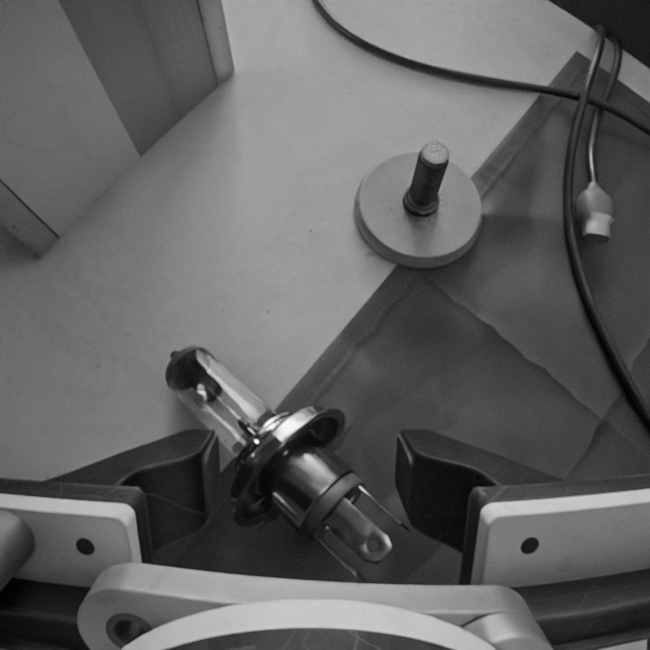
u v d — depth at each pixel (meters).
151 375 0.168
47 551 0.068
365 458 0.160
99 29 0.132
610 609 0.063
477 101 0.197
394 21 0.209
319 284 0.176
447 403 0.165
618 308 0.173
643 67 0.206
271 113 0.195
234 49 0.205
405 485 0.130
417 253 0.172
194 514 0.122
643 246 0.179
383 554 0.116
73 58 0.132
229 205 0.184
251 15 0.211
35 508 0.068
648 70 0.206
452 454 0.121
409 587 0.055
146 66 0.159
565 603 0.065
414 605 0.052
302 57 0.203
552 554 0.070
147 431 0.163
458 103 0.197
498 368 0.167
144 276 0.177
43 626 0.062
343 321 0.173
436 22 0.210
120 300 0.175
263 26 0.209
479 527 0.072
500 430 0.162
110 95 0.155
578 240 0.180
